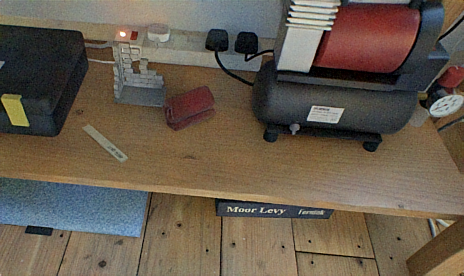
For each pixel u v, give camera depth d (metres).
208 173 0.572
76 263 0.628
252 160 0.594
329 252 0.663
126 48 0.633
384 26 0.463
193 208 0.711
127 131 0.623
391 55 0.478
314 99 0.547
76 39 0.652
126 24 0.802
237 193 0.550
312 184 0.567
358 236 0.687
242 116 0.661
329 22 0.457
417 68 0.492
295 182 0.568
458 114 0.811
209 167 0.580
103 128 0.625
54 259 0.630
